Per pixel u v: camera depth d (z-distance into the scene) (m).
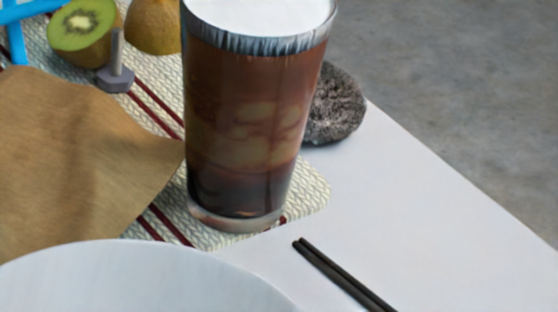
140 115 0.899
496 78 2.405
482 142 2.236
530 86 2.395
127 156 0.810
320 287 0.782
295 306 0.640
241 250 0.802
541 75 2.429
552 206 2.110
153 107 0.908
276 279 0.784
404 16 2.555
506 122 2.292
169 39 0.957
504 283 0.801
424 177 0.880
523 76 2.420
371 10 2.561
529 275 0.810
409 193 0.865
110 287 0.666
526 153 2.222
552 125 2.299
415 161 0.894
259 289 0.653
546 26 2.578
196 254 0.665
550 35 2.551
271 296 0.649
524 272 0.812
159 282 0.668
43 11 0.972
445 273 0.803
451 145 2.220
